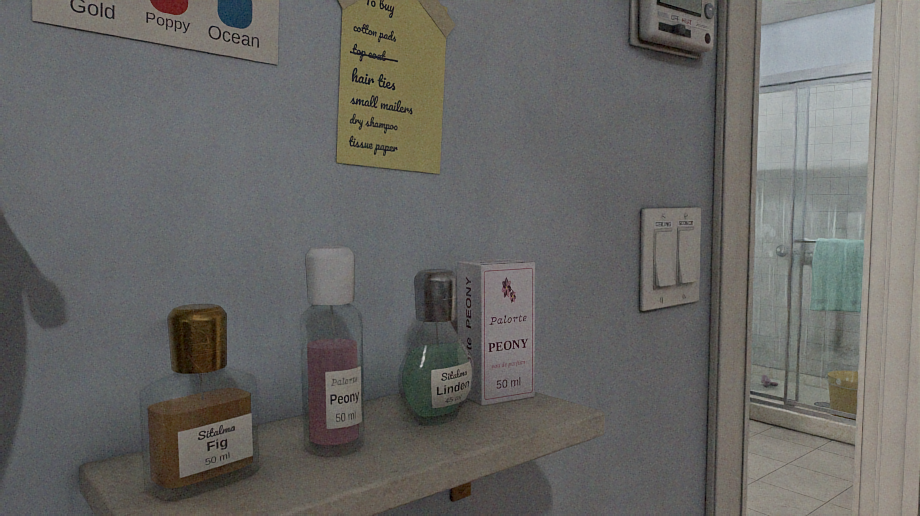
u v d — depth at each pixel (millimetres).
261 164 492
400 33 558
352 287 442
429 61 578
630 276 774
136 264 443
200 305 394
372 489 394
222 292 480
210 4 461
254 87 485
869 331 1883
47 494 419
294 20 501
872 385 1885
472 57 609
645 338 799
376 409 534
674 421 849
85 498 416
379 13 544
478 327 539
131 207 439
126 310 441
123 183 435
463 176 611
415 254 583
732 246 875
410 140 571
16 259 401
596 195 728
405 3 559
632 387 789
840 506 2896
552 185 684
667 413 838
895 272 1586
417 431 483
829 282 3582
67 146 414
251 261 491
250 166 487
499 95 632
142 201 443
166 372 459
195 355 379
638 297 786
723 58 848
